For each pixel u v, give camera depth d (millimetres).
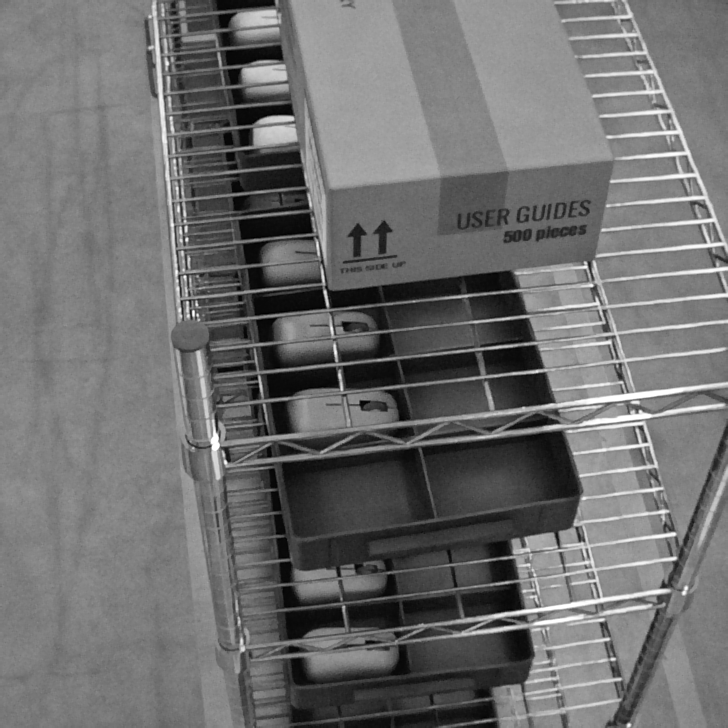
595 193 1129
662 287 3246
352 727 2005
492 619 1386
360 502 1442
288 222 1625
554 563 2826
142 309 3196
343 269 1153
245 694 1442
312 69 1158
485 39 1182
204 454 1084
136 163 3463
